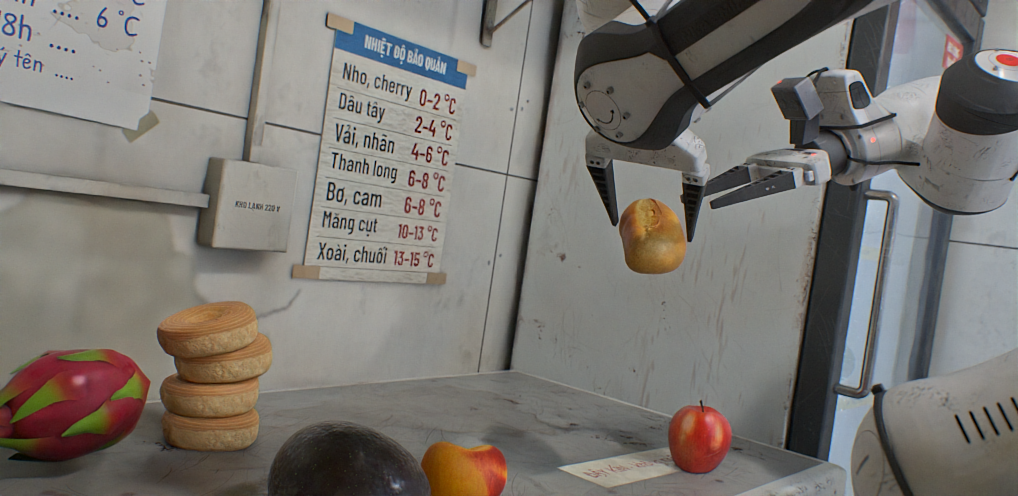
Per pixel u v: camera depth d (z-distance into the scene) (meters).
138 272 1.106
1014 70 0.848
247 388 0.883
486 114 1.585
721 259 1.427
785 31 0.492
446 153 1.509
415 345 1.516
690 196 0.843
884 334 1.789
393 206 1.426
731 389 1.400
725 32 0.519
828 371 1.308
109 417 0.747
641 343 1.508
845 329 1.328
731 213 1.422
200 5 1.127
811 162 0.907
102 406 0.744
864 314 1.816
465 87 1.525
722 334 1.416
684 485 0.993
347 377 1.403
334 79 1.301
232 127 1.184
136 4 1.062
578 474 0.969
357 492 0.619
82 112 1.026
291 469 0.633
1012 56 0.864
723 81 0.543
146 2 1.071
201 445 0.861
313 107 1.283
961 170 0.904
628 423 1.271
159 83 1.098
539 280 1.657
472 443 1.033
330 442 0.637
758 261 1.388
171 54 1.105
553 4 1.697
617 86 0.594
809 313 1.334
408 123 1.429
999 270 1.729
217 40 1.151
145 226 1.106
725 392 1.406
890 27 1.306
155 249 1.120
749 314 1.391
